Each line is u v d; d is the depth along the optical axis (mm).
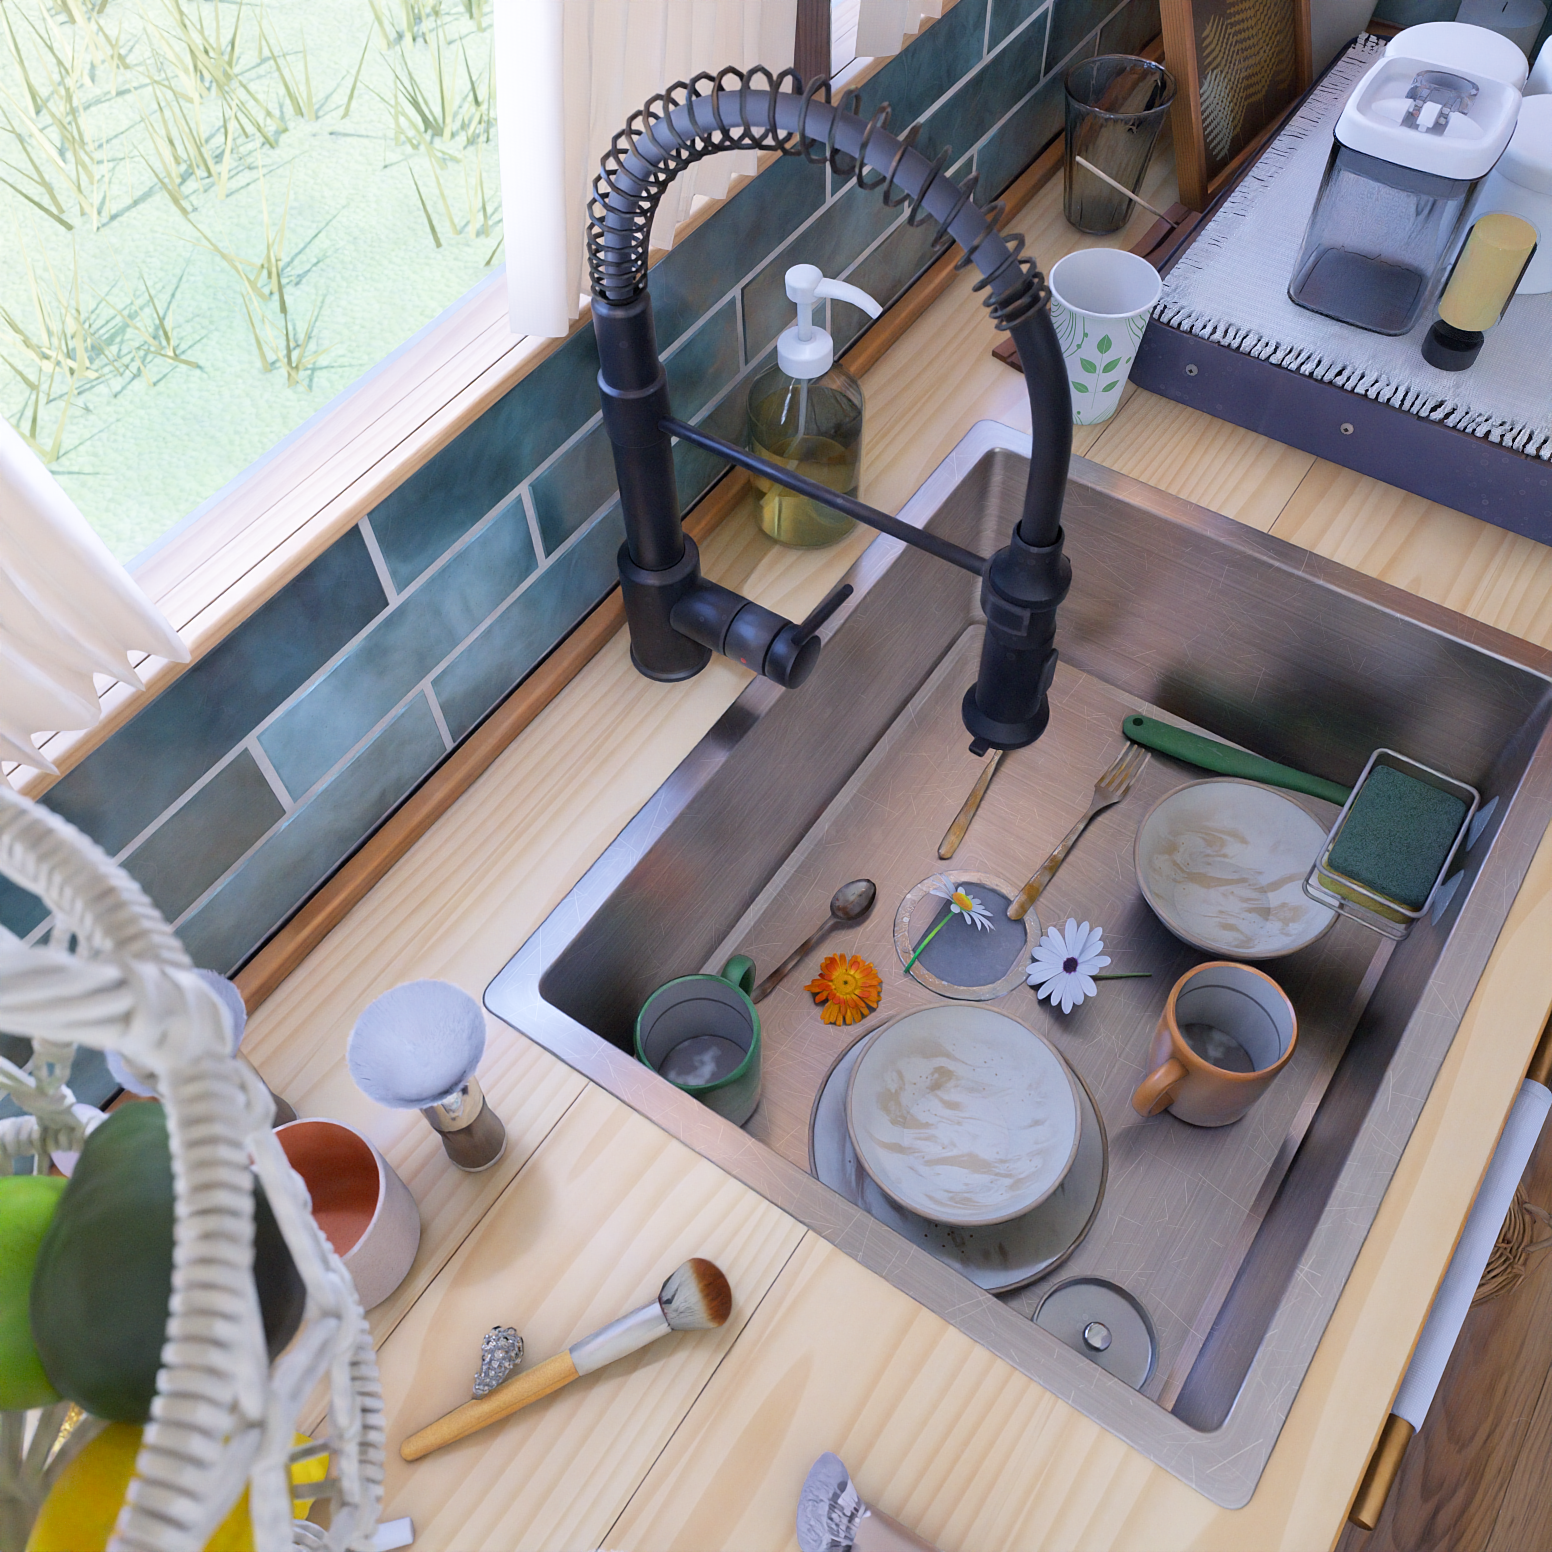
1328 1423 662
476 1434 671
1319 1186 768
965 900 1023
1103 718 1149
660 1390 680
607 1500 653
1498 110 943
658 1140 752
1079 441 1053
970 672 1181
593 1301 705
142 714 646
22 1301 351
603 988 892
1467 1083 756
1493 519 987
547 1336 696
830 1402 674
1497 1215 824
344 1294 342
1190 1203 920
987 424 1064
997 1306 695
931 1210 865
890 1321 695
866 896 1056
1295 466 1030
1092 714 1151
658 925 922
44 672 564
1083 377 1020
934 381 1097
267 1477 249
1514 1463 1459
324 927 822
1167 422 1061
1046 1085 910
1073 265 1013
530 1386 667
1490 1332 1534
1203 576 1022
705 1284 676
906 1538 627
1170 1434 660
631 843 858
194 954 758
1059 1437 662
